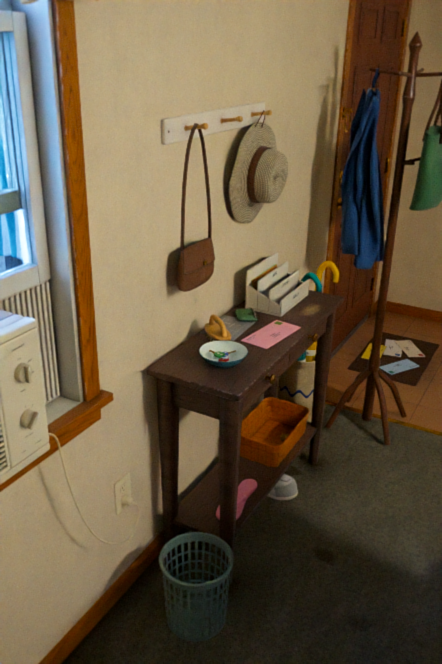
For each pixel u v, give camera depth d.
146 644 2.068
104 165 1.683
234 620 2.158
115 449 2.026
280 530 2.553
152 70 1.772
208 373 2.029
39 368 1.507
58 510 1.836
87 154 1.617
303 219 3.000
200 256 2.068
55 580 1.897
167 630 2.117
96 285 1.763
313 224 3.130
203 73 1.996
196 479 2.598
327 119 2.989
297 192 2.866
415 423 3.273
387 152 4.000
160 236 1.986
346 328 4.058
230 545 2.206
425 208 2.592
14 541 1.697
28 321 1.448
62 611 1.965
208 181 2.052
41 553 1.810
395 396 3.226
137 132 1.774
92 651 2.041
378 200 2.770
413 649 2.068
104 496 2.030
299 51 2.566
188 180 2.056
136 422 2.101
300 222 2.975
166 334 2.145
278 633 2.115
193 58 1.931
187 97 1.949
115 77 1.645
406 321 4.435
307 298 2.616
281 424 2.868
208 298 2.349
